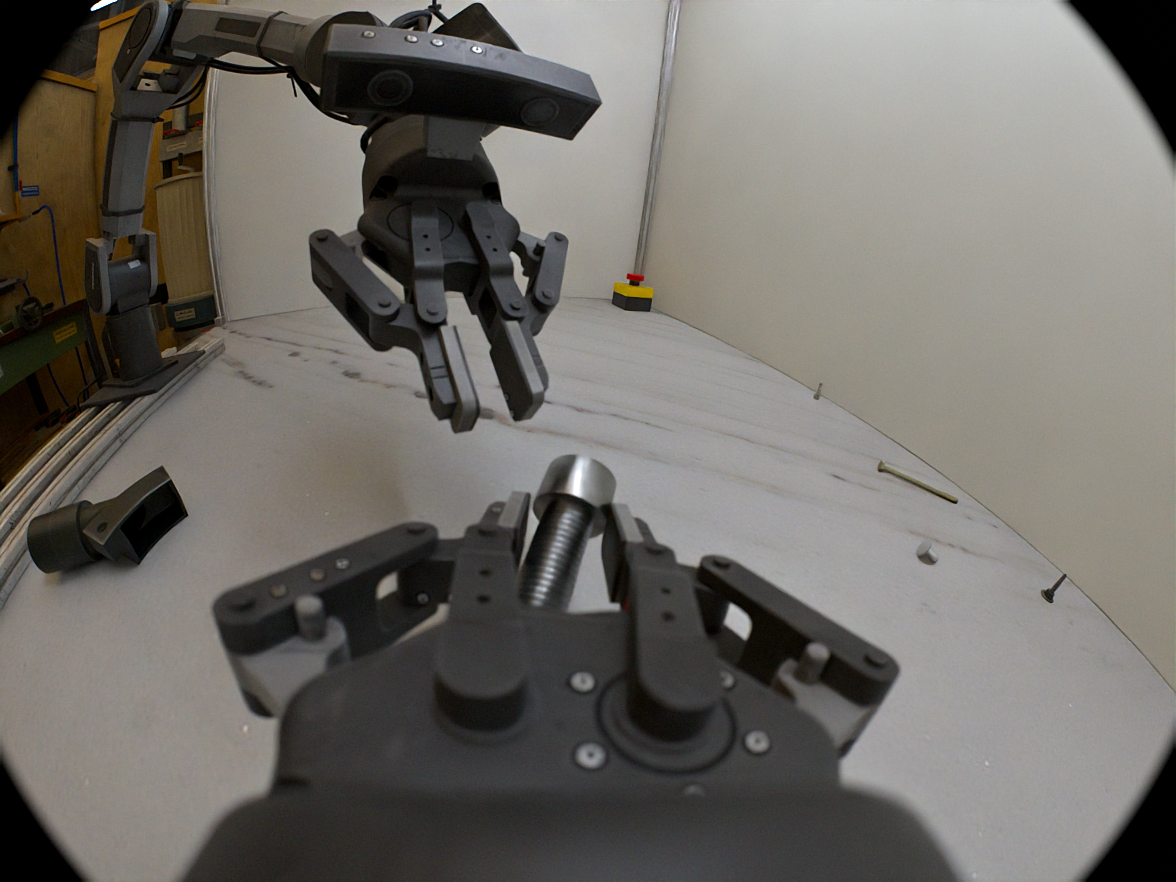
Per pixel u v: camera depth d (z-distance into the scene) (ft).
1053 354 0.664
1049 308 0.644
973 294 0.903
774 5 1.128
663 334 2.184
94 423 0.659
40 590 0.266
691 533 0.761
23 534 0.280
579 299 2.873
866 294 1.340
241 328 1.776
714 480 0.936
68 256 2.209
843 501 0.912
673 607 0.218
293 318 1.959
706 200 2.138
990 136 0.618
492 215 0.567
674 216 2.468
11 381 1.078
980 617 0.554
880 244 1.213
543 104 0.428
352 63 0.264
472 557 0.246
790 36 1.160
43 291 1.857
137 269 0.760
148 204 3.151
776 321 1.854
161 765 0.207
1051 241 0.569
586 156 2.332
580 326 2.106
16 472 1.205
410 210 0.463
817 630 0.223
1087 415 0.573
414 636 0.186
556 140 2.198
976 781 0.271
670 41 1.887
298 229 1.872
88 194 2.221
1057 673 0.378
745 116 1.647
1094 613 0.483
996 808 0.219
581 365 1.539
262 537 0.584
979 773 0.280
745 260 1.966
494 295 0.506
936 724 0.376
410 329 0.441
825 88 1.150
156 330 3.123
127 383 0.842
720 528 0.782
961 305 0.958
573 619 0.227
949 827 0.228
